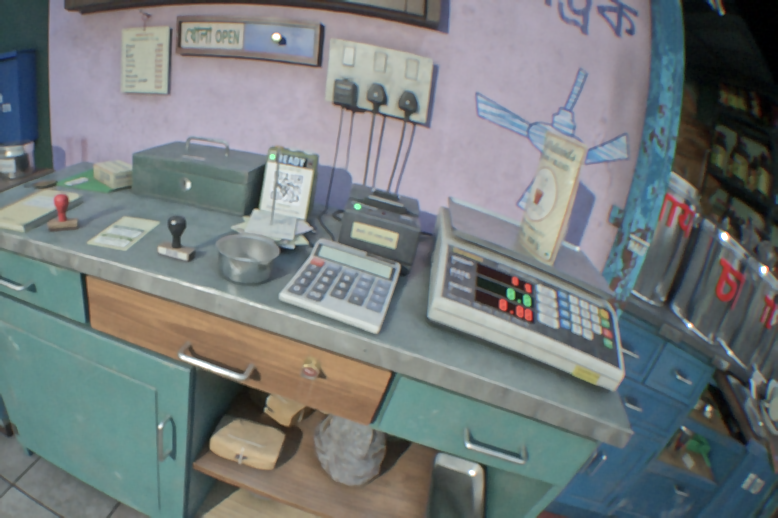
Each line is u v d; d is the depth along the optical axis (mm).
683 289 534
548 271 462
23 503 1091
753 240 543
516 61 531
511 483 610
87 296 713
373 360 486
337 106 782
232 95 875
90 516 1081
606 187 535
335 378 544
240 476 800
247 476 801
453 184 740
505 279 475
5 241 703
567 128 535
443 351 460
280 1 697
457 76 619
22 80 1184
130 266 600
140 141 1047
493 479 704
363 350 485
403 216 587
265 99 847
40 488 1141
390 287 548
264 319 533
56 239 670
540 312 434
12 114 1248
